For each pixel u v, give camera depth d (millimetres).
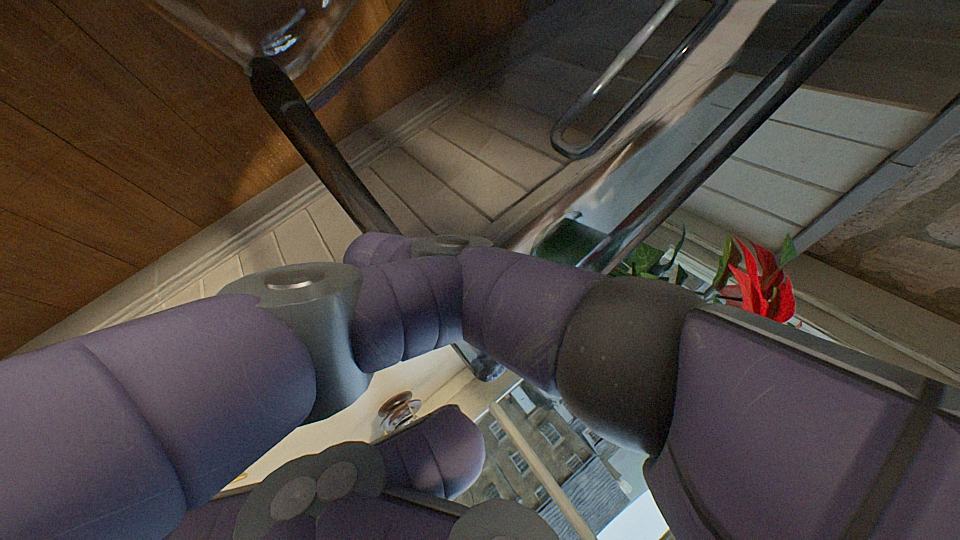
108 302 690
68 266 650
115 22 493
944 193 493
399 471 60
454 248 61
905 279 599
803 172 580
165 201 678
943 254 535
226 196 742
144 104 568
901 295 614
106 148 575
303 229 670
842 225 623
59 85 500
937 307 589
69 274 660
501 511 51
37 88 489
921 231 541
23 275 618
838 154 525
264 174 761
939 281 561
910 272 585
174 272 684
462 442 68
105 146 572
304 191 728
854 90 475
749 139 617
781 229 676
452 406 81
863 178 521
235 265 665
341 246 604
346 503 53
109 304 684
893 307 607
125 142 584
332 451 64
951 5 516
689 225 823
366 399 563
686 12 730
